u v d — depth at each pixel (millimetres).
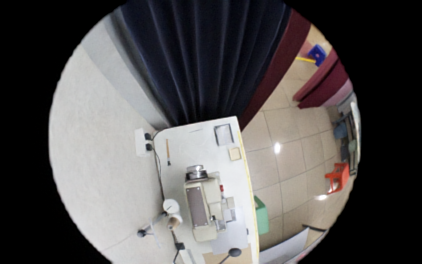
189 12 322
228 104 1005
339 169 1651
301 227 1489
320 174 1661
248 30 410
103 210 314
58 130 184
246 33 433
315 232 1412
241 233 737
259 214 1177
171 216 715
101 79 421
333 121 1789
